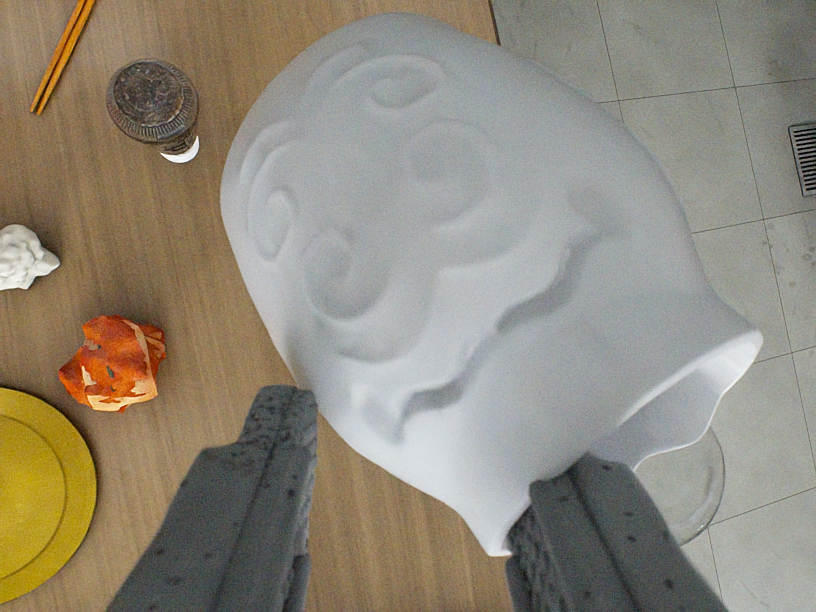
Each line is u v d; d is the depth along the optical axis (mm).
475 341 90
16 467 404
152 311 452
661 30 1489
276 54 487
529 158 89
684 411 143
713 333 86
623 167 94
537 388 84
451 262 87
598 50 1439
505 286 86
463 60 104
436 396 94
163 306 454
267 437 85
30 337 430
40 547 408
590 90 1426
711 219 1490
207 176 468
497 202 87
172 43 467
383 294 89
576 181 90
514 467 85
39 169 438
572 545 69
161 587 57
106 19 456
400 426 99
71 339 436
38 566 411
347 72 108
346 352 95
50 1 447
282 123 112
